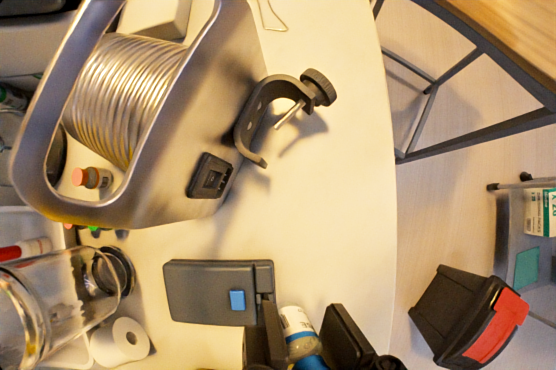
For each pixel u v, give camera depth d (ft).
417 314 3.308
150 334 0.688
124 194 0.267
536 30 0.740
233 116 0.470
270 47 0.680
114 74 0.347
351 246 0.678
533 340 3.562
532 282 2.850
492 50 0.827
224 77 0.358
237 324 0.611
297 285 0.681
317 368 0.270
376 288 0.678
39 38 0.458
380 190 0.677
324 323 0.359
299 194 0.680
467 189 3.592
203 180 0.435
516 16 0.741
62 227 0.593
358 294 0.678
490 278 2.229
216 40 0.292
